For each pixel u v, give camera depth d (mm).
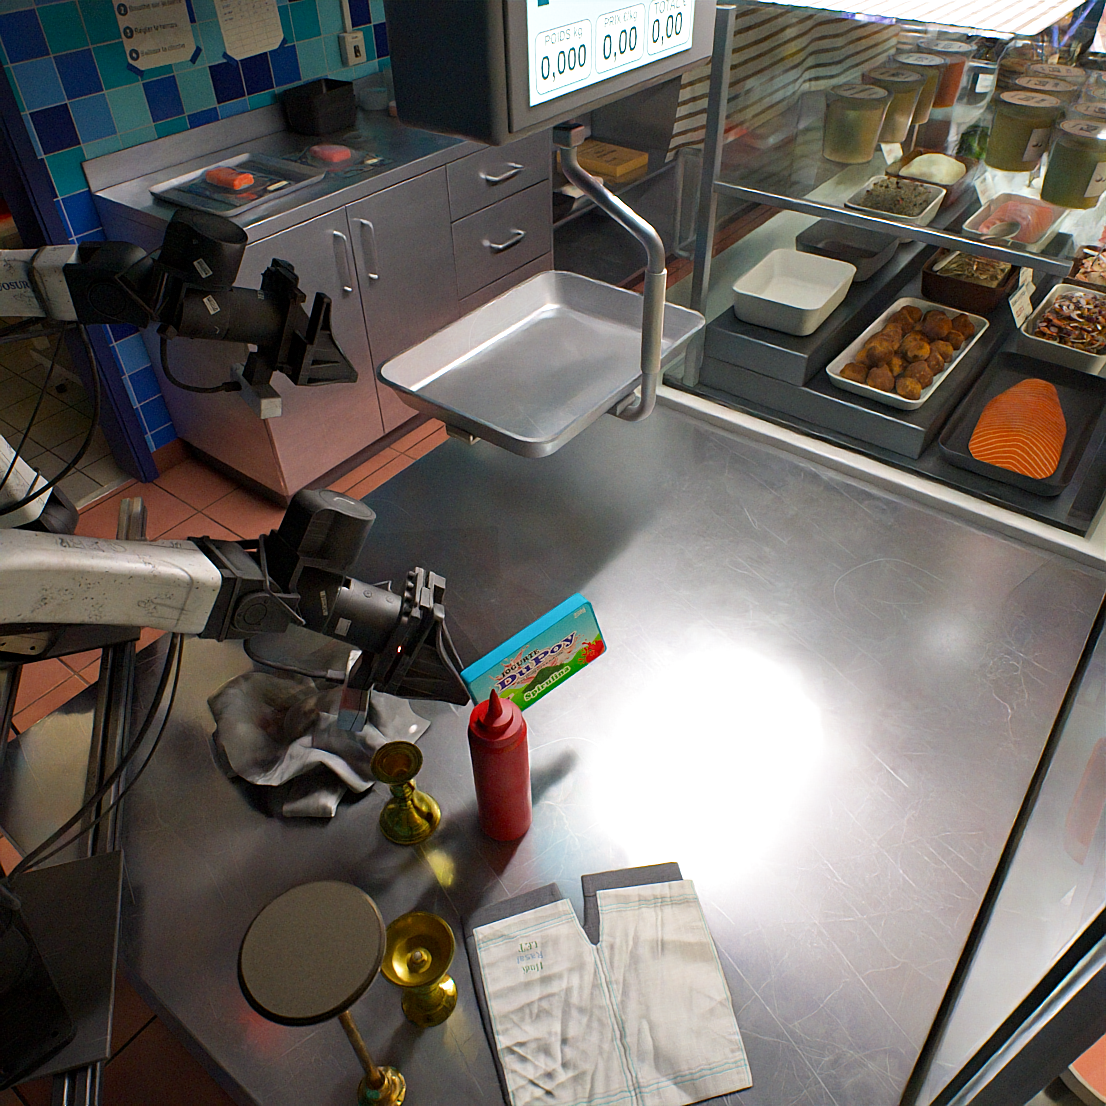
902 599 1131
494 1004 757
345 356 967
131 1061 1542
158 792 929
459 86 728
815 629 1094
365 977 511
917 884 840
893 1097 702
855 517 1257
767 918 818
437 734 983
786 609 1121
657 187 3922
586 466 1358
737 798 915
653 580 1165
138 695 1029
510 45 694
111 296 816
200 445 2788
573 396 1079
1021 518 1222
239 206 2220
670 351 1074
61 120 2204
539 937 802
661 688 1027
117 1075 1525
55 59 2135
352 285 2416
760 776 935
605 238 3980
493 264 2929
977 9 1040
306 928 534
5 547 558
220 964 792
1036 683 1023
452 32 702
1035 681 1026
